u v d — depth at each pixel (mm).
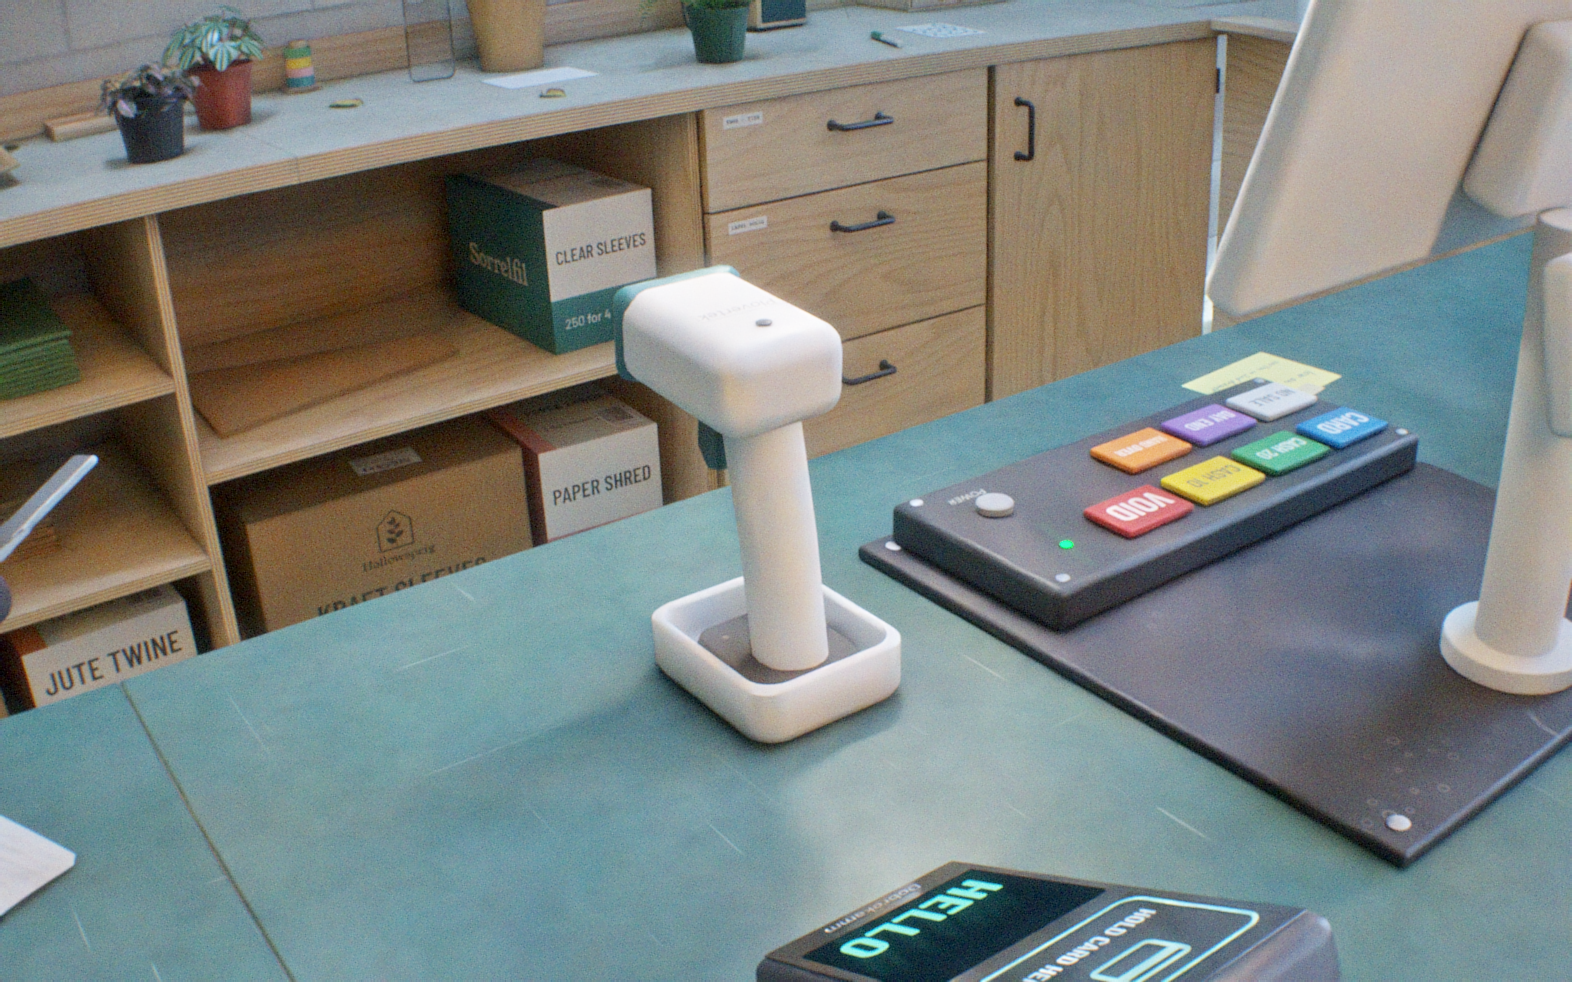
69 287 2312
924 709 700
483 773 663
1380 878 574
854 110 2401
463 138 2020
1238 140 2895
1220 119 3820
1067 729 681
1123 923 384
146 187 1788
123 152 2002
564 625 781
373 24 2483
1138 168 2831
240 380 2281
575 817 633
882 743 676
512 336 2448
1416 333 1151
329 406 2195
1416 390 1042
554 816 633
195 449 1966
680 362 654
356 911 578
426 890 590
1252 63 2812
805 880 592
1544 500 647
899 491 915
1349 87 519
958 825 620
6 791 649
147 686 733
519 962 551
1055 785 643
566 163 2603
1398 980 520
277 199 2475
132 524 2129
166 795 648
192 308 2448
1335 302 1223
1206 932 362
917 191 2532
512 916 575
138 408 2203
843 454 968
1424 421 990
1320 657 711
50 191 1807
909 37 2595
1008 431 994
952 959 395
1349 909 558
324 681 735
